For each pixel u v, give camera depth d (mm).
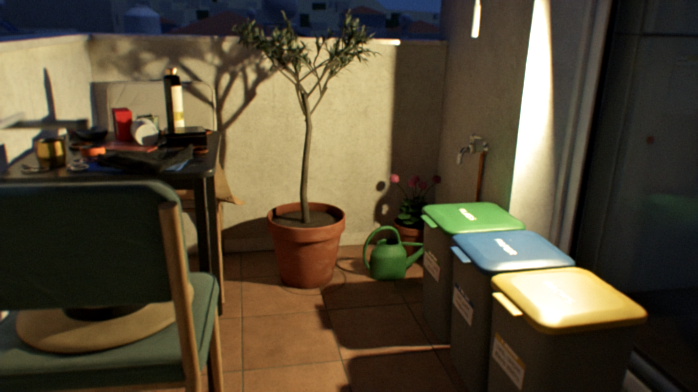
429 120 2613
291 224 2270
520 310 1286
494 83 2059
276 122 2463
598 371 1295
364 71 2472
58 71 1832
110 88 2174
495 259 1531
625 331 1269
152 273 931
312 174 2578
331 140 2544
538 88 1853
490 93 2095
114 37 2197
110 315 1123
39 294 920
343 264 2523
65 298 932
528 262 1521
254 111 2427
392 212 2729
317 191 2611
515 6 1880
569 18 1796
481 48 2156
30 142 1564
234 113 2412
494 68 2054
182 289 931
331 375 1730
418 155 2660
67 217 853
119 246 894
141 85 2197
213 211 1919
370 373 1745
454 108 2455
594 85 1784
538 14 1769
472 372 1631
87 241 880
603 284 1404
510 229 1787
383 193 2686
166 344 1082
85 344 1061
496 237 1690
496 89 2045
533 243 1651
